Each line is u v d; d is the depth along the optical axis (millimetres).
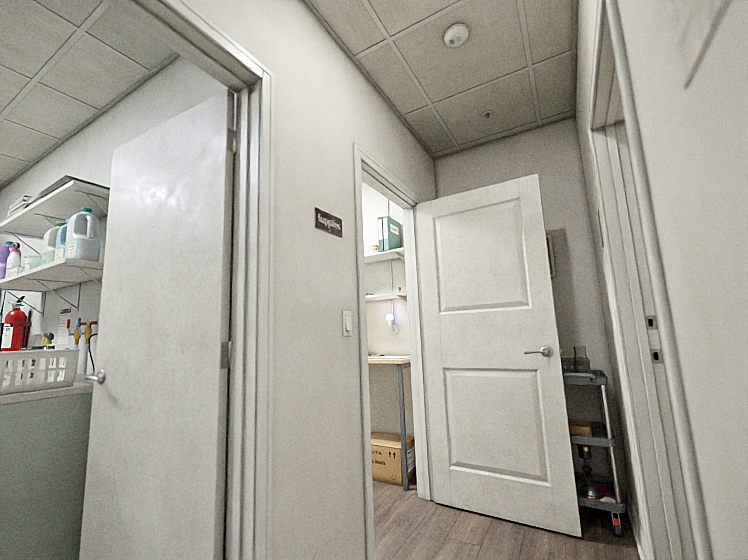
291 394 1209
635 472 1660
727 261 459
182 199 1320
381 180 2088
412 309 2455
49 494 1428
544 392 1920
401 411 2470
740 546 534
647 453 1401
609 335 2055
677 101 561
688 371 677
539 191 2049
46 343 1795
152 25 997
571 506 1796
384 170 2048
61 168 2502
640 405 1429
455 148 2834
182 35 1046
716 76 427
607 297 1909
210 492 1065
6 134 2420
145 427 1263
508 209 2137
